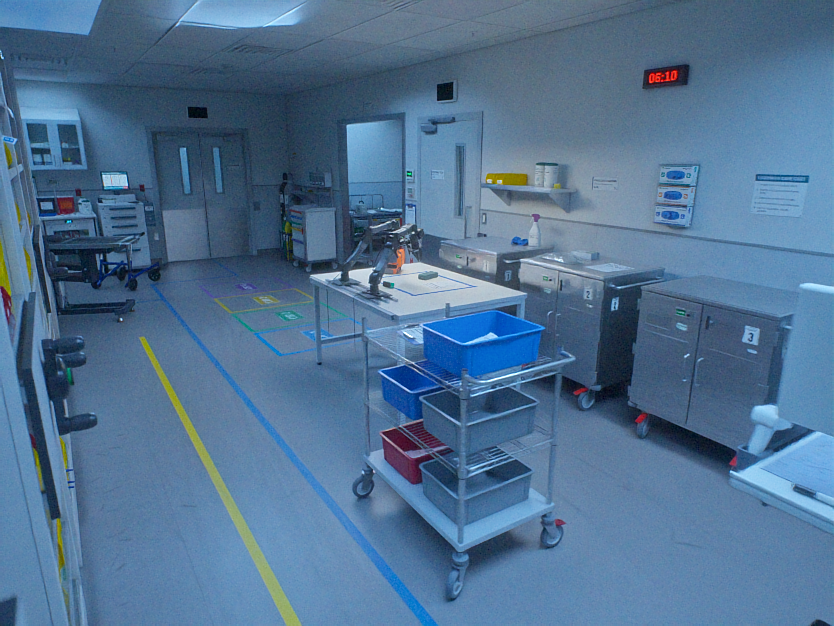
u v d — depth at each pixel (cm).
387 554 260.3
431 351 239.1
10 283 184.1
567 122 467.6
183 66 657.6
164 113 889.7
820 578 246.3
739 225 362.0
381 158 1109.9
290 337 566.3
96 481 317.4
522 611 228.1
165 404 414.7
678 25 376.7
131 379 460.3
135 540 269.2
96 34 485.3
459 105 583.6
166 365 490.8
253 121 964.6
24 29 463.7
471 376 223.9
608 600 233.8
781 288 346.1
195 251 968.5
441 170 625.0
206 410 405.3
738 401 306.4
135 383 452.3
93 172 856.9
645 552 262.1
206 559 256.7
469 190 588.7
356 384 451.6
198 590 238.5
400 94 674.5
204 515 287.9
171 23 443.2
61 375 158.7
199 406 411.6
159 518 285.4
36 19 432.0
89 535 272.6
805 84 319.7
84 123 836.6
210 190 958.8
